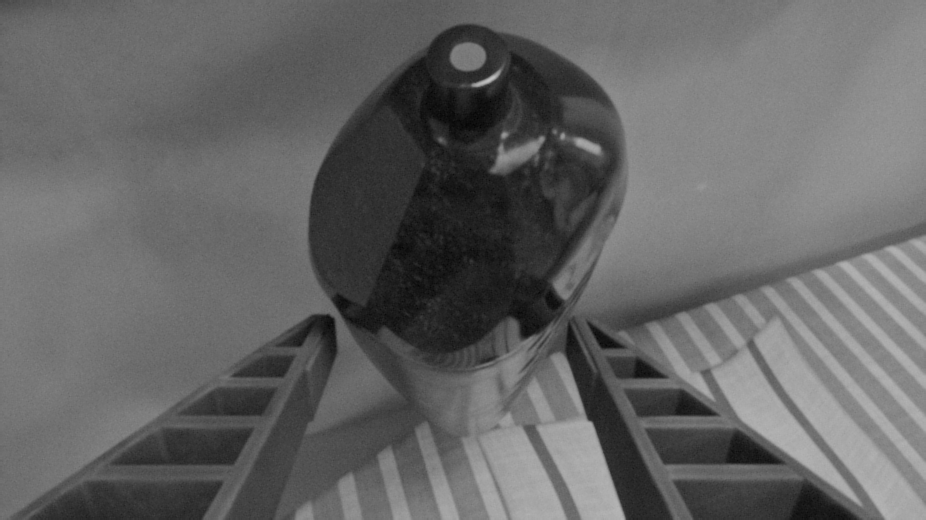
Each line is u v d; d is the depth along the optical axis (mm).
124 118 221
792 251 554
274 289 328
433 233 89
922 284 498
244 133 245
